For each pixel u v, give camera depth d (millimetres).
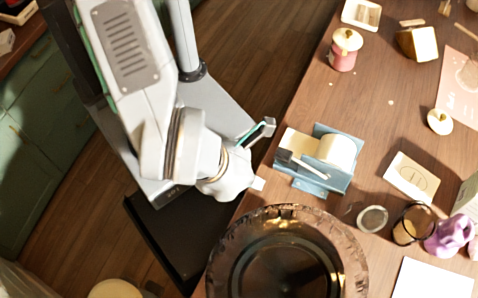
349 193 752
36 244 1594
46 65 1298
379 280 653
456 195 738
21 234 1456
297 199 748
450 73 925
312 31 2306
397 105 868
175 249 1351
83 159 1847
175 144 344
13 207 1368
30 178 1441
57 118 1493
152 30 313
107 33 306
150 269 1554
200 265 1319
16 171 1334
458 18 1071
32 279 1381
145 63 321
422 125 836
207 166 396
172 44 2264
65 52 675
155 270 1552
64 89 1469
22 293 1066
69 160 1688
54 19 587
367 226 672
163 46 324
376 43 982
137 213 1427
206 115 831
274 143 817
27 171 1407
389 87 897
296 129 834
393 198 742
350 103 871
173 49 2240
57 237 1619
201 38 2283
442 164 780
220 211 1429
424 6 1092
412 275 650
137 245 1611
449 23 1051
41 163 1480
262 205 744
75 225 1655
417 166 764
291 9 2427
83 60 714
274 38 2270
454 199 733
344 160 680
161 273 1545
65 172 1686
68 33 635
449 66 939
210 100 852
